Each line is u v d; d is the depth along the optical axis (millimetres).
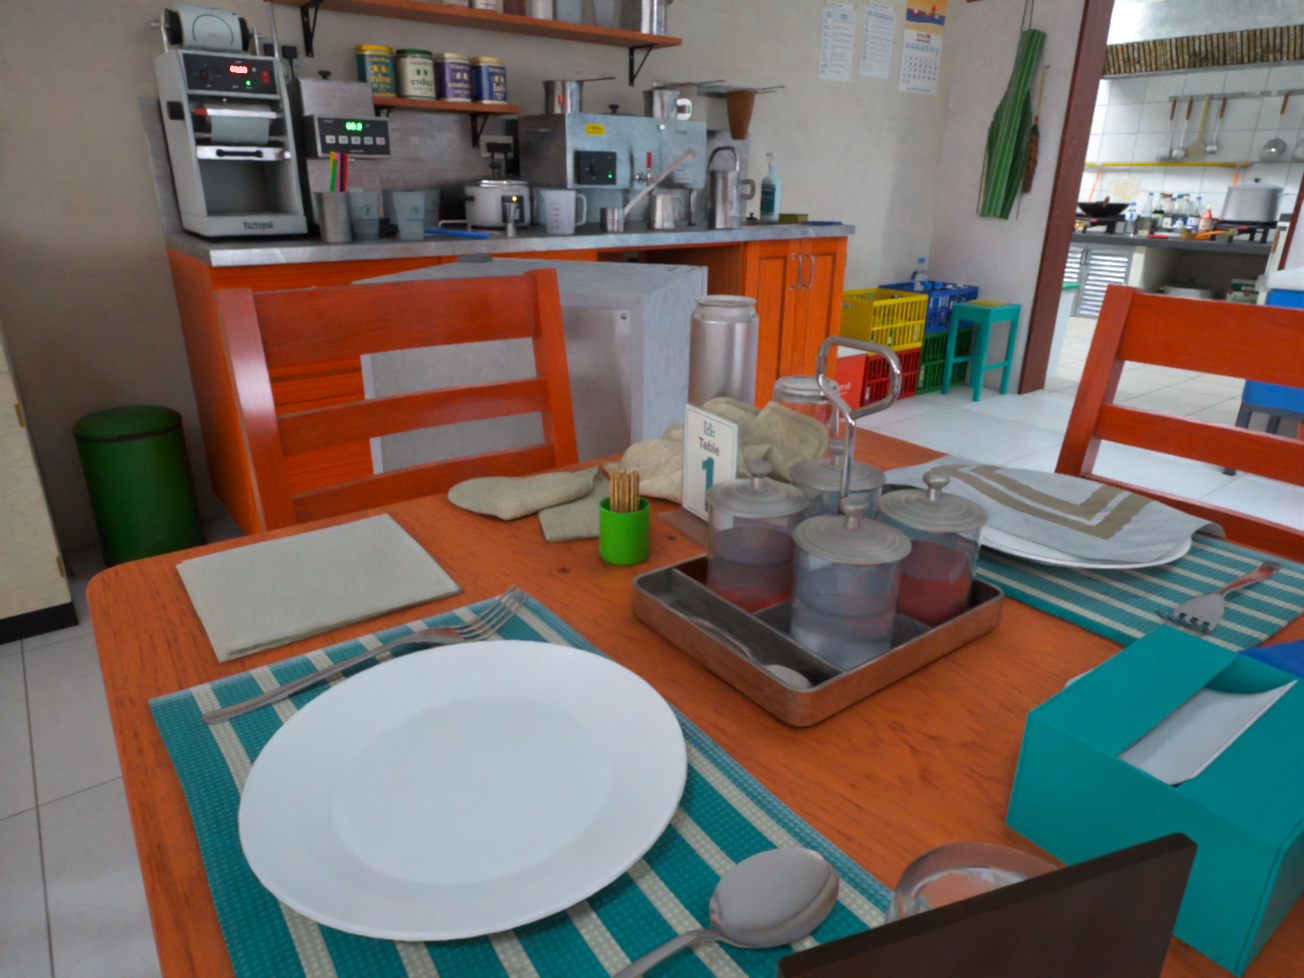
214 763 391
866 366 3776
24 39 1967
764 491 512
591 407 1256
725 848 346
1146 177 6006
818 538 455
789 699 419
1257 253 5035
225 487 2306
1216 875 295
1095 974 131
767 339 3015
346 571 576
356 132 2166
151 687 453
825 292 3136
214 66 1956
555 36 2733
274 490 903
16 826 1348
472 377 1292
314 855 320
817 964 108
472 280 1024
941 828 362
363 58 2335
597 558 612
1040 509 678
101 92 2083
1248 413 2952
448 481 1050
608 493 727
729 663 453
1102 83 6109
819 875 327
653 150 2726
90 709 1641
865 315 3719
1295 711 347
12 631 1863
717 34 3170
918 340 3995
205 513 2522
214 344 1992
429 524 667
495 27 2579
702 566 562
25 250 2080
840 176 3806
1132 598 558
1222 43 5348
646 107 2840
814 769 397
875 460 833
